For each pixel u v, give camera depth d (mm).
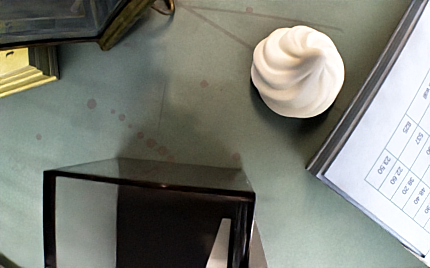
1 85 161
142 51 178
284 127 174
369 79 166
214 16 176
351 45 172
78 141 179
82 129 179
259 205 174
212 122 176
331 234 172
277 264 173
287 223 173
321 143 173
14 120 182
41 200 180
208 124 176
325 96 150
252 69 166
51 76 173
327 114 173
